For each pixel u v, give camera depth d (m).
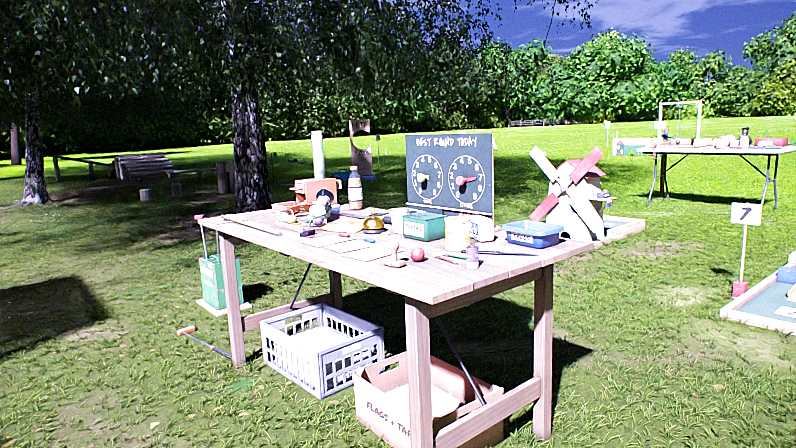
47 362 2.607
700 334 2.617
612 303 3.104
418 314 1.330
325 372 2.129
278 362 2.459
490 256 1.517
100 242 5.564
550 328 1.740
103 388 2.312
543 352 1.735
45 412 2.128
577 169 4.381
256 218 2.356
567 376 2.246
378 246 1.679
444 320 2.946
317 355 2.087
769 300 3.001
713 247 4.301
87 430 1.984
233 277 2.377
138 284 3.920
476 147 1.843
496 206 6.852
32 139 9.432
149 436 1.927
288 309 2.596
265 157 6.721
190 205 8.185
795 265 3.602
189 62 4.680
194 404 2.142
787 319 2.718
